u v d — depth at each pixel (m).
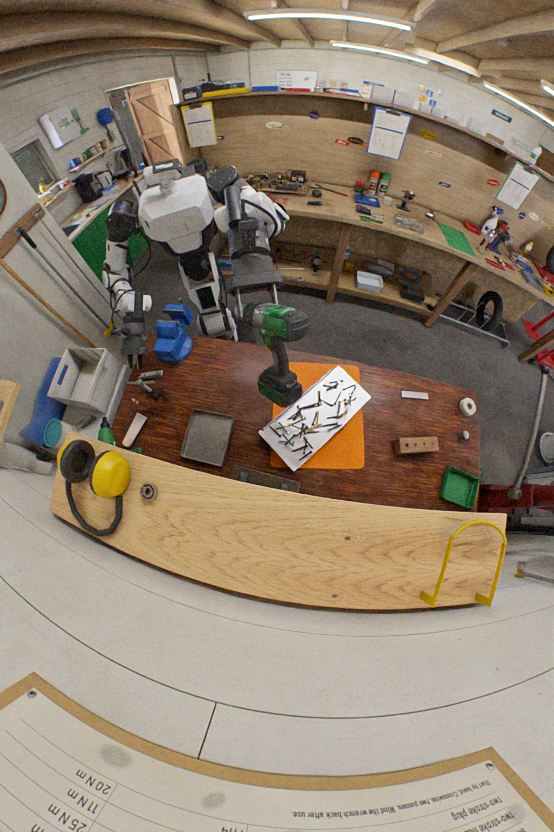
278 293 2.112
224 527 0.336
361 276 1.855
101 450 0.374
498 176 0.823
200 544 0.327
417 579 0.298
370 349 1.909
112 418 0.905
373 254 1.968
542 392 0.452
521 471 0.493
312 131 1.005
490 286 1.757
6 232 0.496
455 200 1.166
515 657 0.119
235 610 0.270
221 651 0.175
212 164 1.331
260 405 0.818
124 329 0.716
